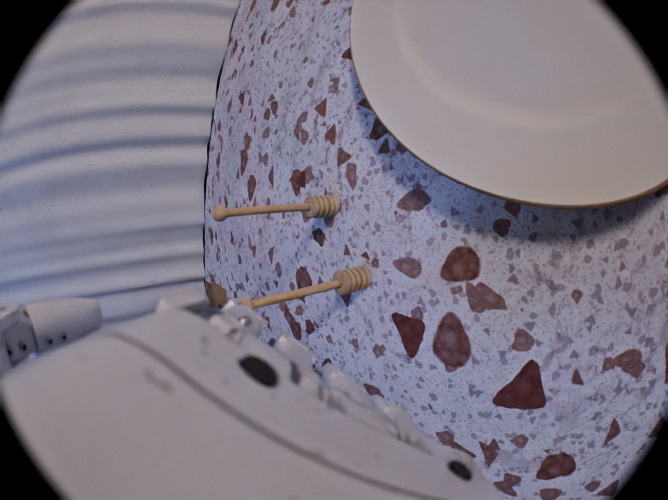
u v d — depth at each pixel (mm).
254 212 211
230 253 527
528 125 107
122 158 480
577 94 83
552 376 119
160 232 631
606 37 52
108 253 558
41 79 222
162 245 658
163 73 440
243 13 401
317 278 295
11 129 214
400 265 206
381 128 200
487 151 125
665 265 61
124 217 545
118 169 481
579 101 83
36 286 422
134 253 608
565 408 109
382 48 163
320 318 301
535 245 126
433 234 180
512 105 114
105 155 450
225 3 402
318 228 281
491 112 123
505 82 113
